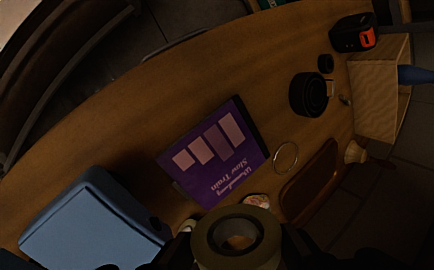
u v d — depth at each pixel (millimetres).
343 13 312
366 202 369
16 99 565
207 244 82
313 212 426
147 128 197
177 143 207
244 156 253
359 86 346
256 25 225
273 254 67
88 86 757
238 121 235
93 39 612
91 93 772
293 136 304
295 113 294
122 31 765
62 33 620
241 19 214
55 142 151
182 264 71
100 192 102
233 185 257
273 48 245
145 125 196
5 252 78
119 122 182
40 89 631
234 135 238
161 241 131
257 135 255
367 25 211
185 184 223
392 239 242
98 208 98
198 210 254
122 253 112
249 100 247
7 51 201
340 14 307
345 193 437
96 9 669
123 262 114
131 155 195
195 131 213
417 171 314
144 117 193
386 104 296
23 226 135
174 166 211
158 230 137
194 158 220
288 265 67
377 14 583
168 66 192
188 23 901
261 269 63
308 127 319
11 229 124
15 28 186
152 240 125
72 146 162
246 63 232
